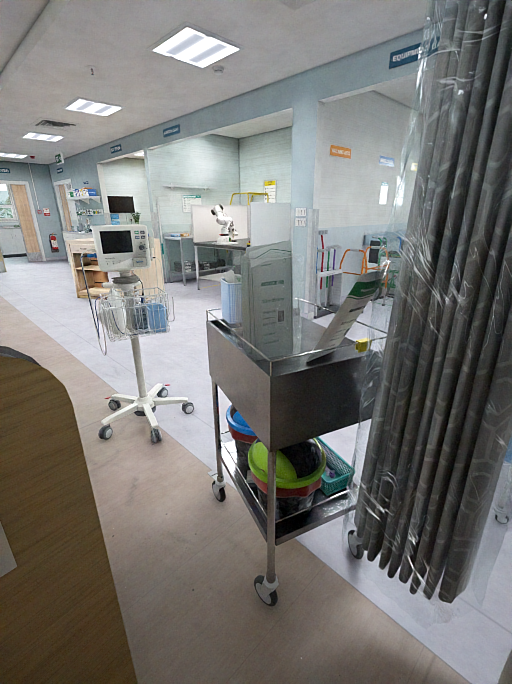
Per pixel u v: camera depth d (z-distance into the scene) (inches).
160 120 198.83
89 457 73.60
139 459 72.84
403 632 42.44
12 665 7.63
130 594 46.99
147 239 71.15
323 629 42.83
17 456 6.67
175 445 77.12
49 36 104.05
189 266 250.18
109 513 59.76
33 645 7.91
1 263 310.47
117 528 56.89
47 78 136.02
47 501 7.35
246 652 40.66
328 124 150.19
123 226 68.17
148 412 80.82
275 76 136.39
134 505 61.35
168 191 241.54
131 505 61.35
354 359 36.55
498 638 41.74
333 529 56.31
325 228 167.61
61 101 163.75
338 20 97.00
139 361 80.95
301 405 35.32
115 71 130.03
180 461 72.13
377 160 185.48
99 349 132.47
